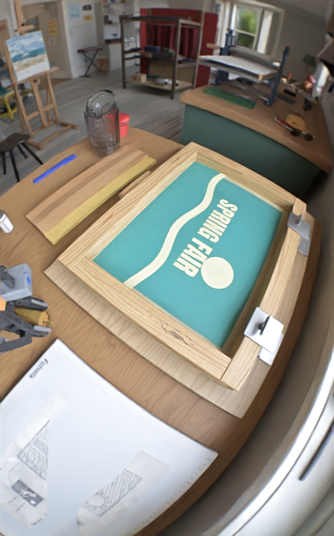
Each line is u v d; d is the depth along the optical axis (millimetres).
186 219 417
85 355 315
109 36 3411
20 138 1573
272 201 447
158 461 217
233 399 260
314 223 452
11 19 1664
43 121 2039
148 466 213
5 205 478
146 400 280
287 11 1855
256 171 797
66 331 333
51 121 2339
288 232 366
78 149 587
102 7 2429
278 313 324
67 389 273
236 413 248
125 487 193
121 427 246
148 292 343
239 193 459
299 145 565
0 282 215
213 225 410
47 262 397
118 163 504
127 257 375
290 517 77
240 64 575
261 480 135
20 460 203
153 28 2262
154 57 2521
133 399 281
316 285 394
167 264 368
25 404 255
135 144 594
